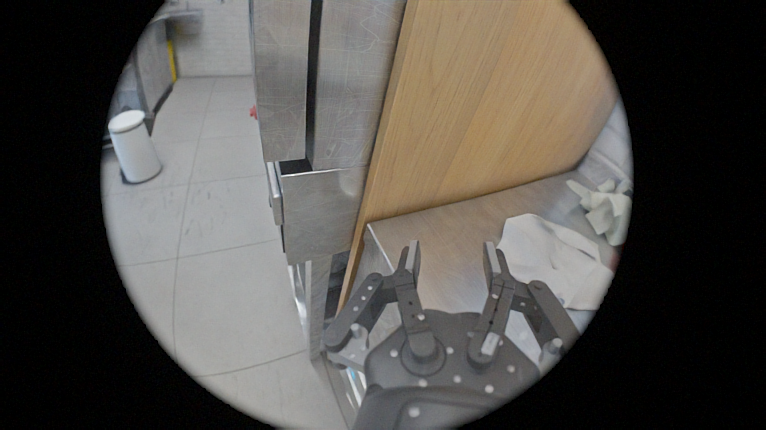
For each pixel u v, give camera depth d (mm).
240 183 1581
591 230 409
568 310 264
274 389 759
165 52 2230
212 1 2536
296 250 350
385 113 245
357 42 197
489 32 218
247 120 2275
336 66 203
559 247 351
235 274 1088
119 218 1143
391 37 206
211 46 2863
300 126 230
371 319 143
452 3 185
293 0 161
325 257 400
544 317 107
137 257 1012
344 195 316
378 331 354
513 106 312
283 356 861
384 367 100
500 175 429
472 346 94
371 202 316
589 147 585
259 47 172
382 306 156
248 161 1781
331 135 247
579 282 294
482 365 87
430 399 64
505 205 423
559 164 545
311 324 589
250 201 1473
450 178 360
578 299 272
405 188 328
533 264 299
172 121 2038
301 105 217
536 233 373
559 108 372
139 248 1053
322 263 409
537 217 386
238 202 1447
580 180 575
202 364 755
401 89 222
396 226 336
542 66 284
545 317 106
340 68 206
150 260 1025
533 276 281
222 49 2949
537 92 315
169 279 984
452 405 60
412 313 120
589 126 490
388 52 214
